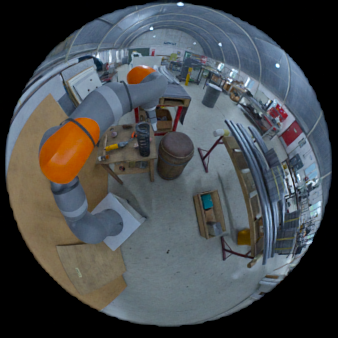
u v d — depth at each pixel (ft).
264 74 7.868
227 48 10.686
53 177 0.361
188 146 3.373
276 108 9.922
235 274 2.596
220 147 6.790
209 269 3.046
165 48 21.074
